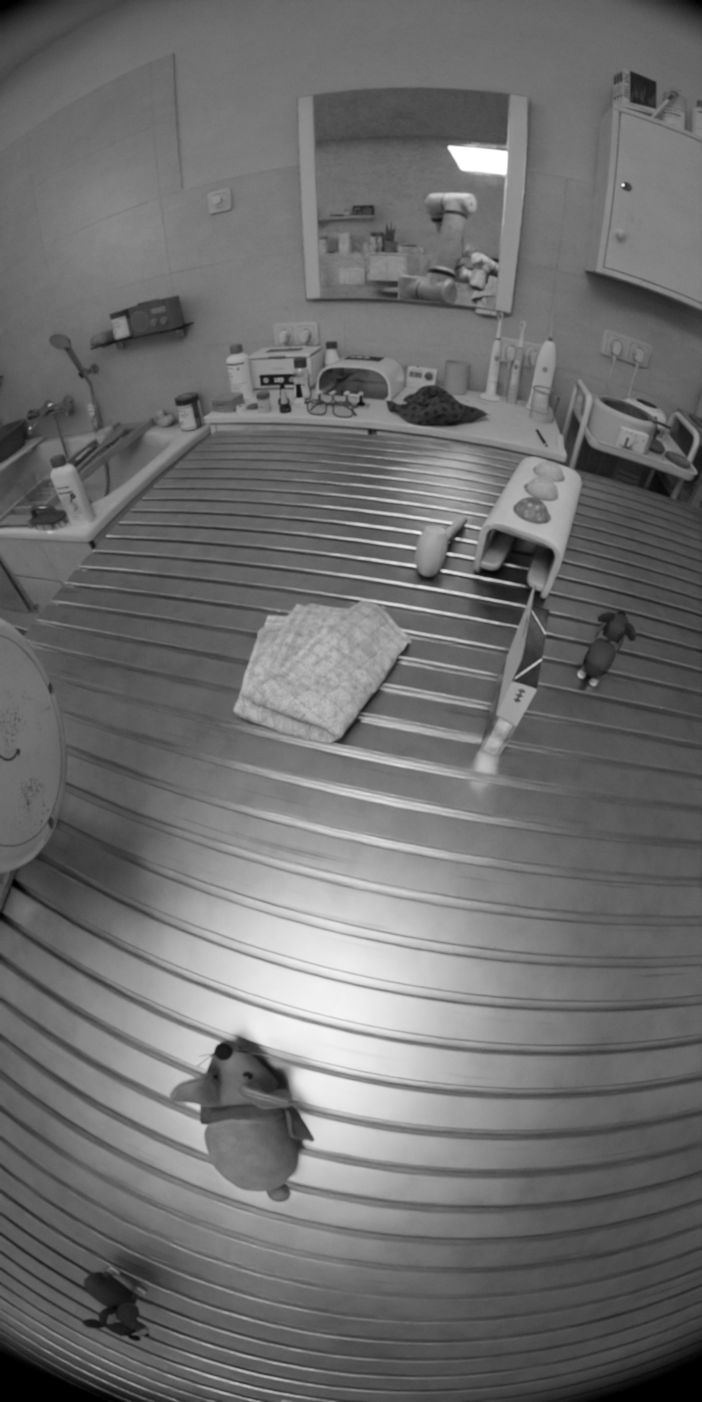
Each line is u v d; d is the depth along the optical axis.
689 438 0.972
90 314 1.058
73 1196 0.136
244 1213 0.162
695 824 0.361
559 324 0.868
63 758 0.262
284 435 0.874
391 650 0.480
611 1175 0.161
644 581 0.585
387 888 0.359
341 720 0.411
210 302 1.023
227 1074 0.225
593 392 0.995
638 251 0.529
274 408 0.983
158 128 0.460
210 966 0.304
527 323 0.898
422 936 0.322
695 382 0.827
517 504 0.506
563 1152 0.189
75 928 0.312
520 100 0.322
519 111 0.354
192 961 0.306
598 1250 0.101
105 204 0.683
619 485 0.772
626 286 0.699
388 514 0.670
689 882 0.336
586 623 0.536
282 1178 0.163
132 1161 0.183
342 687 0.426
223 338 1.132
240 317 1.062
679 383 0.855
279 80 0.354
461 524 0.623
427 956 0.312
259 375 1.052
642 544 0.643
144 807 0.389
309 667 0.449
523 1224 0.144
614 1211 0.132
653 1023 0.251
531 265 0.753
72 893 0.331
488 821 0.393
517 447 0.857
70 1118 0.195
